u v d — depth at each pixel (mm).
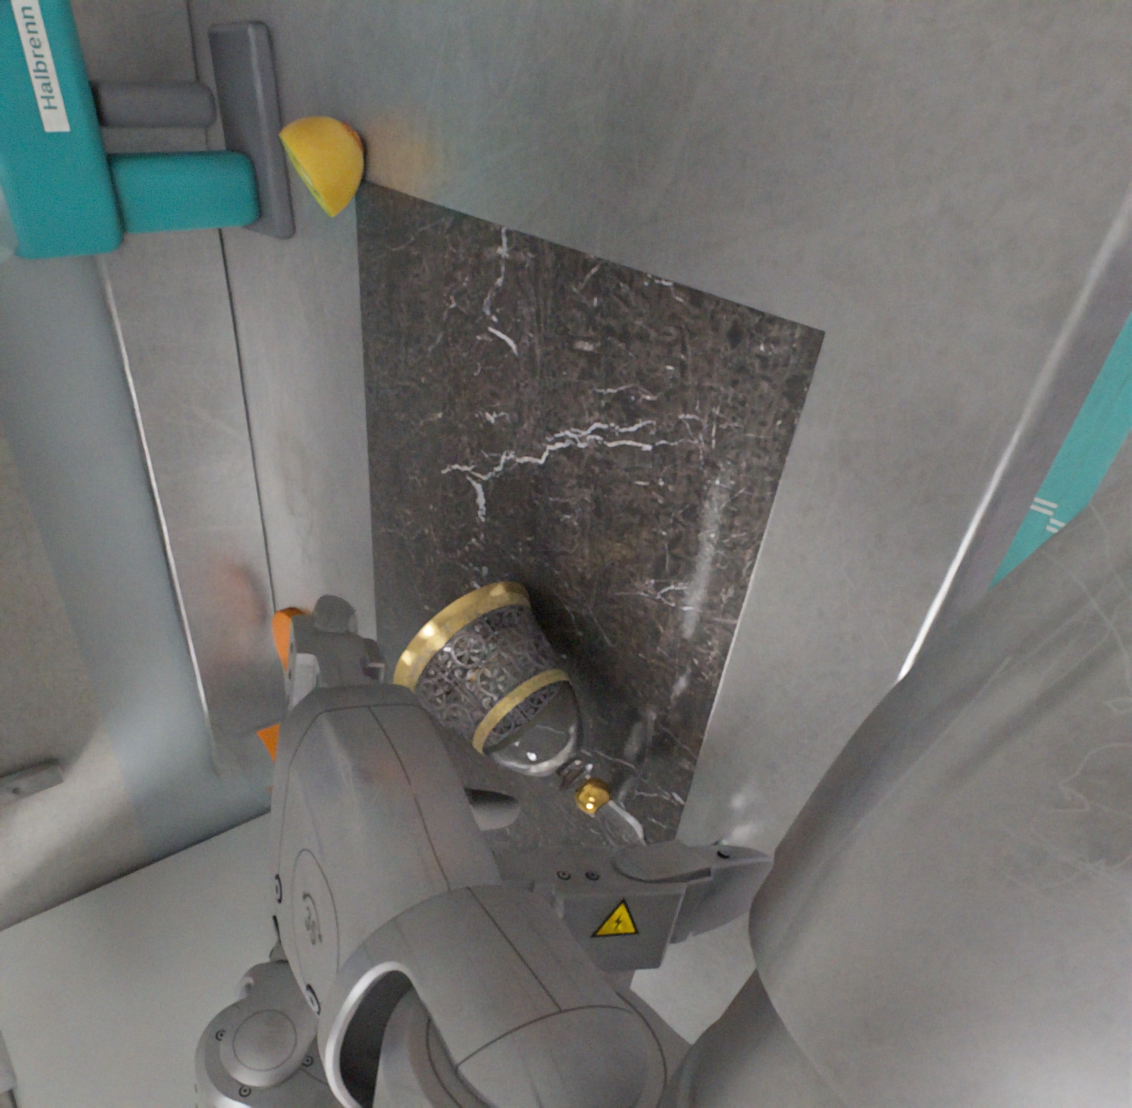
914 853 76
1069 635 67
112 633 759
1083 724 65
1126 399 747
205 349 653
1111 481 782
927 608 280
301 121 421
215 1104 342
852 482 285
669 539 363
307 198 502
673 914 217
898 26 226
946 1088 74
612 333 346
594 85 310
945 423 254
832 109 247
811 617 319
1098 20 193
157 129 557
